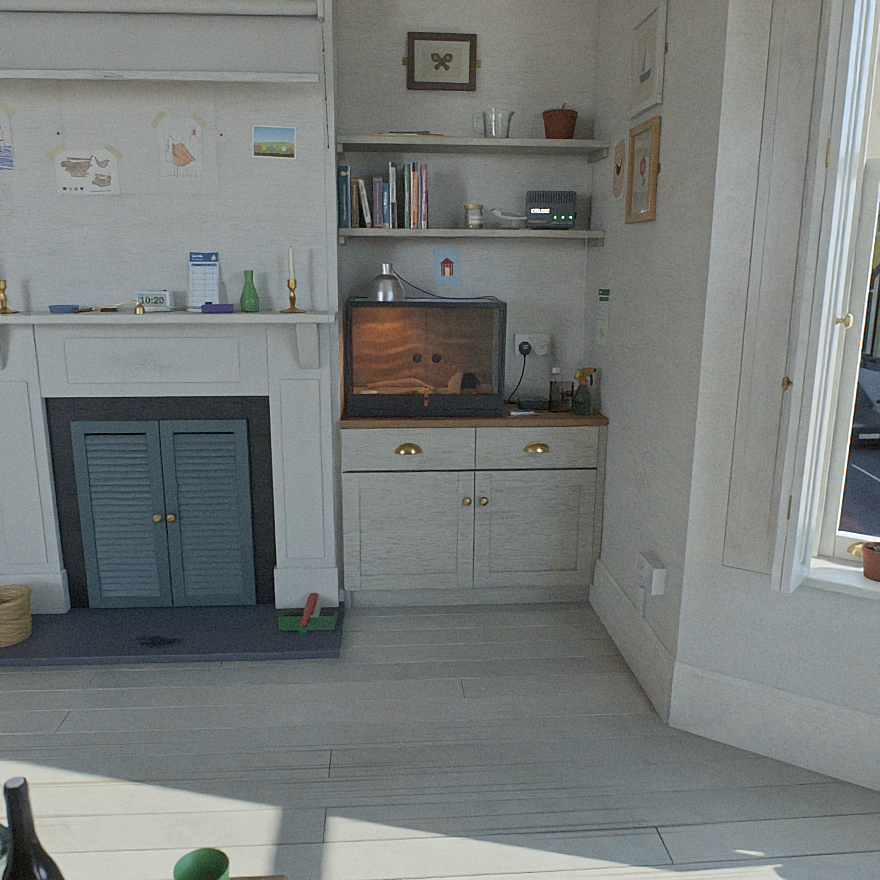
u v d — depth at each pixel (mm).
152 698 2420
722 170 1947
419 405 2885
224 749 2171
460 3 2917
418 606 3081
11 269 2686
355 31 2912
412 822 1893
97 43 2337
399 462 2893
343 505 2915
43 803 1943
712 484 2111
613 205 2819
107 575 2932
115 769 2079
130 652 2640
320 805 1950
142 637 2745
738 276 1974
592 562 3042
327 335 2773
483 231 2881
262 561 2980
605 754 2160
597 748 2187
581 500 2980
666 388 2320
